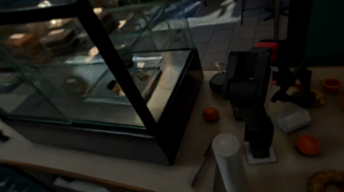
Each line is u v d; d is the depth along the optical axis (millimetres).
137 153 840
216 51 2937
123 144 821
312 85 932
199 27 3553
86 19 444
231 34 3128
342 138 749
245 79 501
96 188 1372
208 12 3843
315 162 716
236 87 495
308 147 708
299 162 728
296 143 742
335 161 706
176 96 836
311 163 717
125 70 555
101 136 831
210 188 746
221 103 1001
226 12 3646
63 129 899
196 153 854
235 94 497
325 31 938
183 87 895
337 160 707
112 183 869
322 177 661
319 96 840
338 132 766
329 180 657
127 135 756
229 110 959
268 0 3511
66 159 1032
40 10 468
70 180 1453
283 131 819
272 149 771
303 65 763
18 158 1133
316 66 1001
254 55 488
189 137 917
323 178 659
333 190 656
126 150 853
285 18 3015
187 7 4265
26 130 1044
